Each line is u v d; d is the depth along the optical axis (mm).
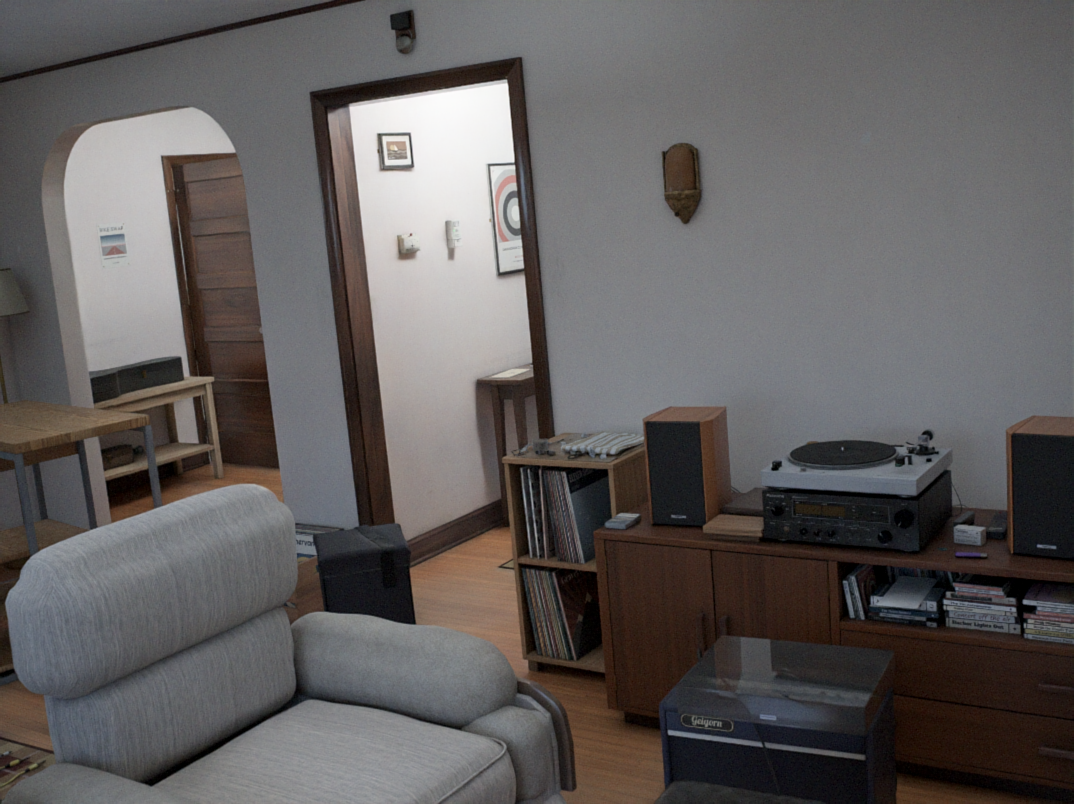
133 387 7379
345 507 5187
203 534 2714
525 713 2728
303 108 4895
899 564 3124
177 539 2666
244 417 8050
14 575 5971
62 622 2414
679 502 3580
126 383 7330
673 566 3501
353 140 5209
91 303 7506
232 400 8091
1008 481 3056
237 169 7621
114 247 7638
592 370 4377
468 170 5900
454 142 5803
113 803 2264
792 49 3753
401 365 5508
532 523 4143
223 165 7692
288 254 5091
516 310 6267
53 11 4314
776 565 3320
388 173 5406
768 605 3356
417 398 5608
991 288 3561
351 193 4957
